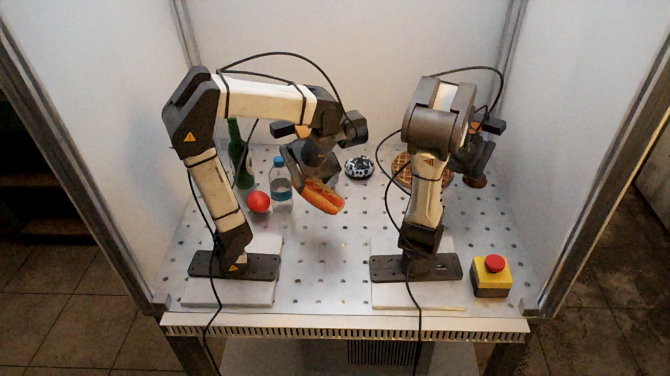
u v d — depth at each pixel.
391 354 1.276
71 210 2.164
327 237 1.046
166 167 1.024
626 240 2.046
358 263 0.984
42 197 2.203
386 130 1.290
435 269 0.936
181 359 1.069
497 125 1.012
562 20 0.827
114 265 0.805
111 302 1.868
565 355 1.633
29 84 0.562
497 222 1.067
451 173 1.195
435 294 0.900
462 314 0.878
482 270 0.893
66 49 0.676
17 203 2.046
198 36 1.118
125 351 1.695
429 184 0.746
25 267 2.027
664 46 0.510
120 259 0.792
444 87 0.728
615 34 0.656
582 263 0.751
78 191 0.688
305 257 1.001
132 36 0.870
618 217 2.159
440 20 1.067
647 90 0.537
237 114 0.717
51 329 1.778
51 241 2.135
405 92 1.203
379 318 0.880
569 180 0.796
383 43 1.112
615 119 0.654
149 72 0.940
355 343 1.240
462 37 1.094
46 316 1.825
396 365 1.320
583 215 0.699
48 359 1.680
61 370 1.646
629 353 1.632
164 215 1.014
